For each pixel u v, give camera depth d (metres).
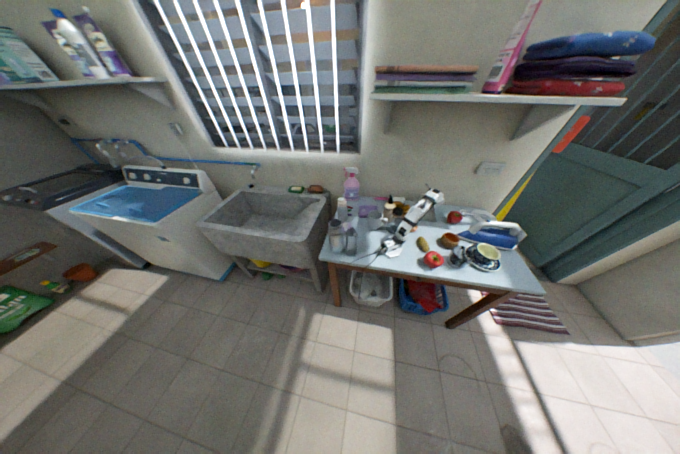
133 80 0.803
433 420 0.886
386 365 1.073
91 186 1.231
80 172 1.371
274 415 0.907
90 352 1.121
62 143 1.393
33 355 1.104
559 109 0.599
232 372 1.049
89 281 1.545
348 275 1.588
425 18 0.607
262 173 1.291
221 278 1.491
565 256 1.408
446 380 1.010
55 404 0.928
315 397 0.962
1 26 0.903
